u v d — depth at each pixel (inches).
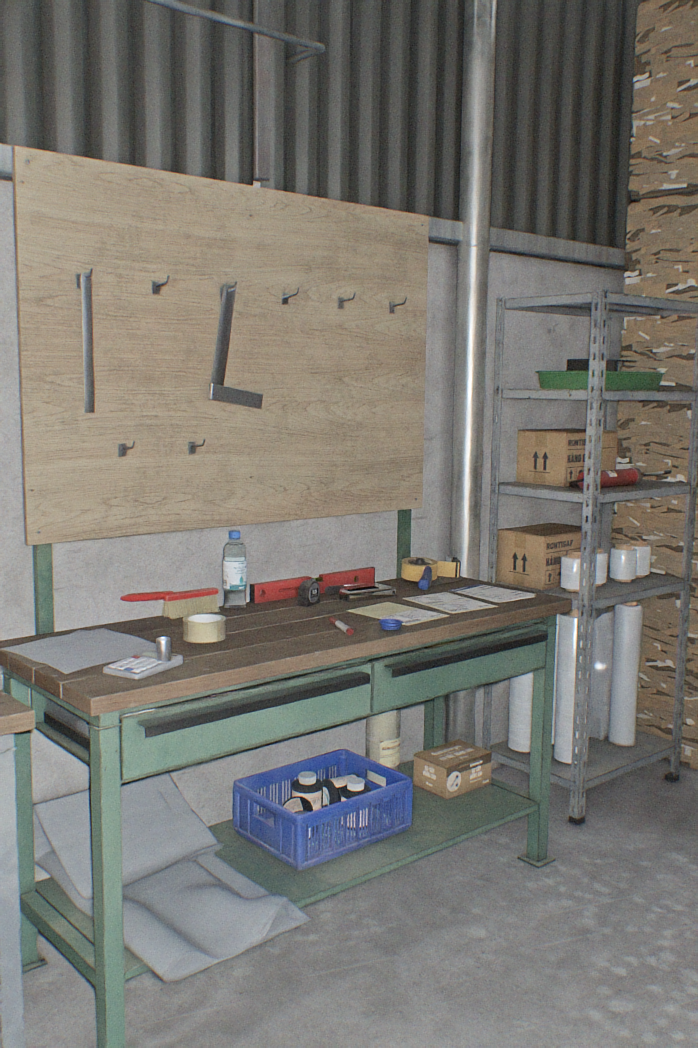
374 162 118.63
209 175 104.35
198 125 103.01
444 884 111.65
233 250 102.87
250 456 107.14
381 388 118.31
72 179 90.91
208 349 102.25
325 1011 88.67
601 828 126.44
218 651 89.05
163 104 100.06
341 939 100.26
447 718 135.48
